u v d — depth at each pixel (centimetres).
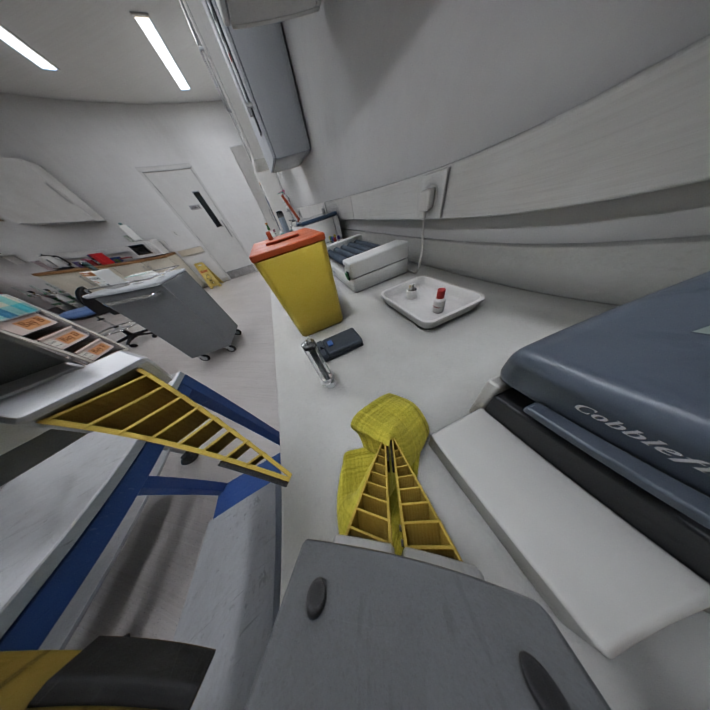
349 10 59.5
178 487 76.0
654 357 12.0
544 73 31.5
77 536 27.6
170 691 5.4
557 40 30.4
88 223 407.4
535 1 31.6
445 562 7.9
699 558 12.5
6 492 34.3
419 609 5.6
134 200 403.7
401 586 5.9
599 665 13.3
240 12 62.4
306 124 110.6
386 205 63.1
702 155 22.7
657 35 26.0
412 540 9.5
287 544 18.5
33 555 26.5
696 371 11.2
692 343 12.3
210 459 122.5
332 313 43.9
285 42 100.1
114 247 428.3
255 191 342.6
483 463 16.8
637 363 11.9
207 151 396.1
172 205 419.6
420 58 45.1
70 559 27.0
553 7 30.5
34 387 7.4
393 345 35.8
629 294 29.7
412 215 54.1
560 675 5.1
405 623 5.4
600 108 25.7
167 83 326.1
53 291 440.0
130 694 5.3
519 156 31.3
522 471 16.0
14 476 8.8
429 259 58.5
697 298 14.4
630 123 24.6
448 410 24.0
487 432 18.4
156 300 162.9
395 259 56.2
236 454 8.2
